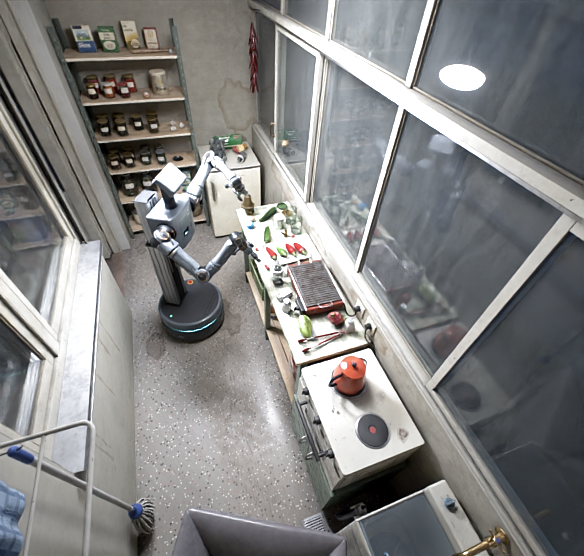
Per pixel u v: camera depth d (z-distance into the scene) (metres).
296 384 1.993
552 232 0.821
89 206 3.006
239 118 3.402
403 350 1.619
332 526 1.939
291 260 2.270
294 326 1.891
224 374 2.572
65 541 1.168
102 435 1.693
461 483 1.358
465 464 1.307
